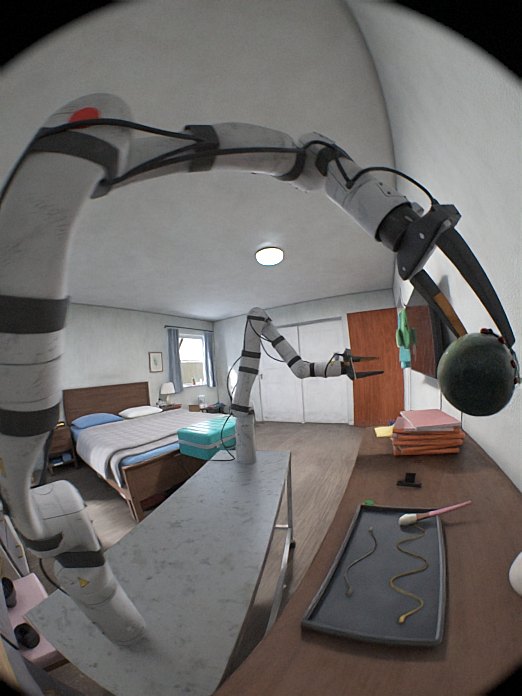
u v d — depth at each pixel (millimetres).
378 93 350
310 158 218
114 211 1177
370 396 3573
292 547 1164
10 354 97
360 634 114
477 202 283
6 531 413
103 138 78
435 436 549
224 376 5425
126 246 1696
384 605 152
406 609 131
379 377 3470
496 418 406
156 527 544
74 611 171
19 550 450
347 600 181
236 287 3279
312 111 563
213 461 1096
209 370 5170
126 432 2117
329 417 4215
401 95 247
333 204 1384
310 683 66
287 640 135
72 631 120
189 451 1724
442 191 456
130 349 3610
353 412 3889
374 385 3526
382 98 373
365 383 3614
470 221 367
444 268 739
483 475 345
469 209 342
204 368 5364
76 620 151
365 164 900
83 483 1952
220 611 267
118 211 1192
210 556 437
